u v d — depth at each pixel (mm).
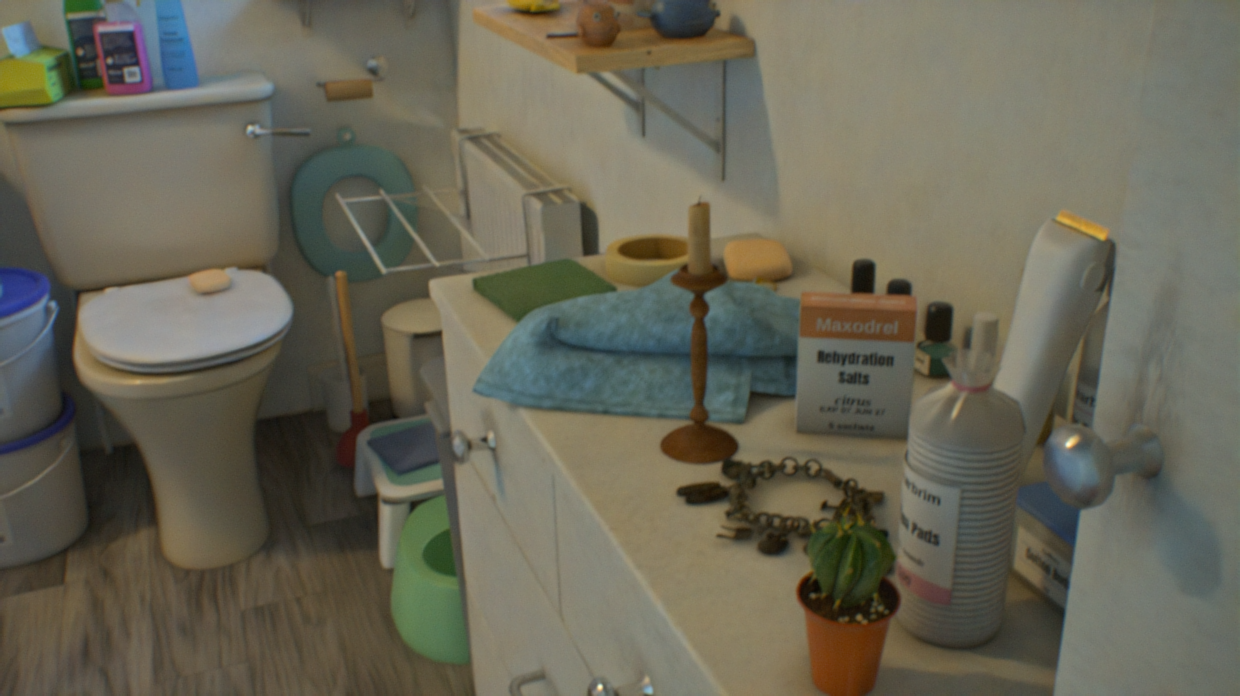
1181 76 425
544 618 1059
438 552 2191
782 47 1301
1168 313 449
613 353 1002
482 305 1199
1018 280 992
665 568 764
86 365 2140
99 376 2098
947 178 1060
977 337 952
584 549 896
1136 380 470
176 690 1988
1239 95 403
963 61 1012
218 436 2199
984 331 947
